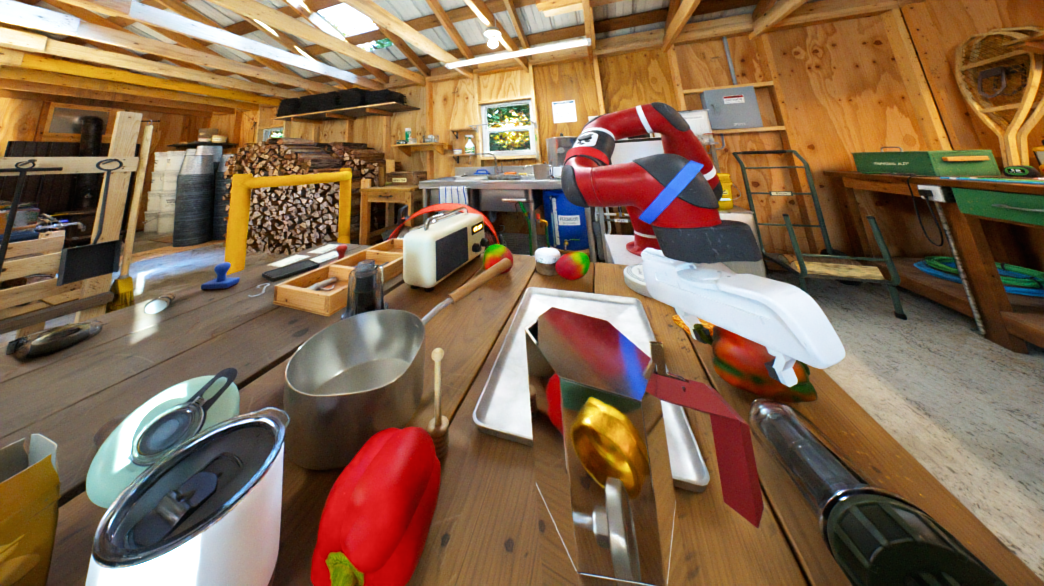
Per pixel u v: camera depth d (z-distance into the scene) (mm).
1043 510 615
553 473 166
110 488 177
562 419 158
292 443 249
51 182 3250
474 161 2910
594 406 156
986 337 1151
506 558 187
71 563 192
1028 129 1380
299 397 251
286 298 579
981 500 636
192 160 3119
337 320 520
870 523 161
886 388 937
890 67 1899
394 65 2714
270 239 2694
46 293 1053
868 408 868
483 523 205
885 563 151
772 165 2042
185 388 222
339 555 168
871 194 1838
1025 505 624
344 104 3149
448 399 313
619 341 204
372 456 209
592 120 769
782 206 1987
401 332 380
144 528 151
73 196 3363
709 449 251
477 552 190
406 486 188
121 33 1914
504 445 261
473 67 2959
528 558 187
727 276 339
